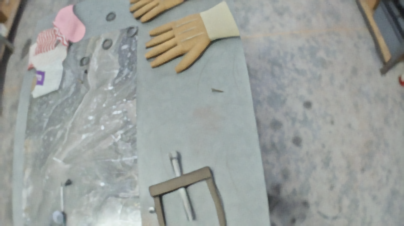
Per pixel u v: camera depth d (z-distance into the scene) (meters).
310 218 1.195
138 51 0.616
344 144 1.310
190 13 0.641
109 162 0.523
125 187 0.502
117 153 0.529
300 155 1.323
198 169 0.479
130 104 0.566
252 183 0.484
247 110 0.537
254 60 1.549
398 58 1.331
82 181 0.513
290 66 1.513
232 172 0.495
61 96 0.595
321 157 1.303
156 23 0.641
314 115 1.391
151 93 0.572
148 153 0.525
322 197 1.226
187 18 0.611
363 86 1.417
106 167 0.520
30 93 0.614
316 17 1.629
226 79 0.566
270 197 1.264
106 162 0.524
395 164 1.211
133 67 0.599
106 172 0.516
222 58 0.585
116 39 0.636
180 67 0.571
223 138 0.521
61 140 0.552
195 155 0.514
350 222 1.147
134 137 0.538
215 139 0.522
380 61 1.466
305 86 1.459
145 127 0.545
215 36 0.587
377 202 1.155
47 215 0.487
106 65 0.611
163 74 0.585
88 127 0.557
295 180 1.279
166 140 0.531
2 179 1.423
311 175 1.277
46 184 0.515
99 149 0.536
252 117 0.530
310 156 1.314
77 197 0.500
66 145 0.546
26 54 1.812
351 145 1.301
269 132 1.387
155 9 0.634
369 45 1.517
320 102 1.414
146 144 0.532
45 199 0.502
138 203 0.488
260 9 1.686
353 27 1.580
